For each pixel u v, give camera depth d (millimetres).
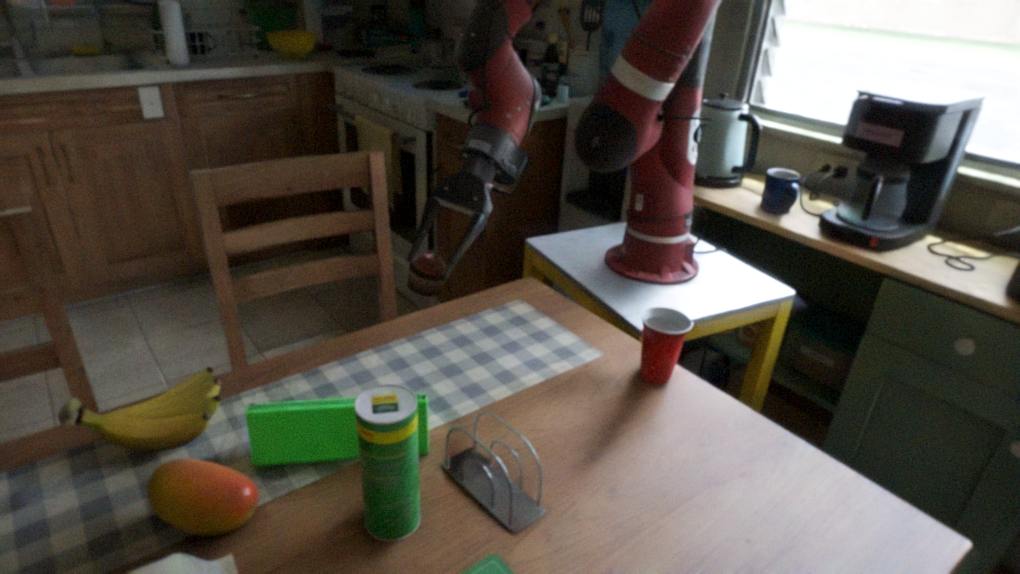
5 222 1051
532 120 1062
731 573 715
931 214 1445
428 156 2281
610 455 877
